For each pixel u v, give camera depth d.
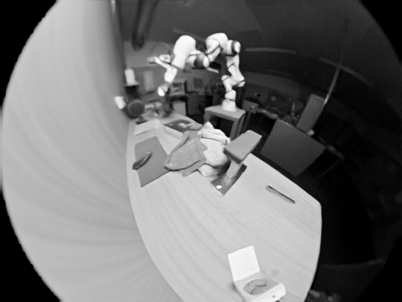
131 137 0.403
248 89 4.690
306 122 0.814
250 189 0.232
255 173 0.282
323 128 2.191
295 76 1.995
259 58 1.913
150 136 0.420
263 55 1.619
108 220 0.061
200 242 0.123
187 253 0.101
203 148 0.262
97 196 0.066
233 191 0.228
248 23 0.582
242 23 0.620
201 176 0.263
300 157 1.001
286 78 2.696
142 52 1.160
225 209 0.187
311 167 1.442
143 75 1.462
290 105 3.235
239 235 0.135
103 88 0.162
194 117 3.178
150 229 0.124
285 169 1.296
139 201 0.169
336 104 1.253
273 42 0.864
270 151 1.450
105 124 0.170
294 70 1.612
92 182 0.067
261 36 0.829
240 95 5.347
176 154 0.258
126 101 0.431
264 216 0.164
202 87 3.342
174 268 0.071
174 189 0.218
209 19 0.625
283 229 0.126
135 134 0.413
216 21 0.670
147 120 0.614
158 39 1.078
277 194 0.205
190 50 0.263
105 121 0.173
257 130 2.776
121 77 0.528
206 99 3.753
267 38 0.819
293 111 2.096
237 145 0.152
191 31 0.986
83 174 0.053
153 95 2.210
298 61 1.043
